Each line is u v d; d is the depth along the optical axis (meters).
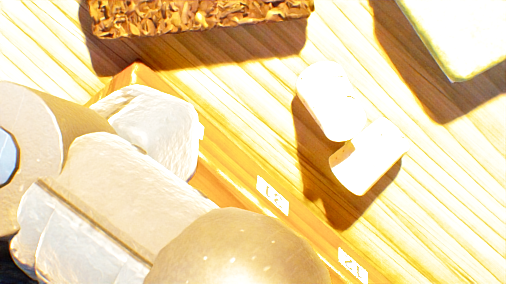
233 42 0.607
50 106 0.136
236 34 0.605
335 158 0.620
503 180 0.640
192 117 0.189
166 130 0.184
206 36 0.606
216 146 0.617
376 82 0.614
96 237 0.131
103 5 0.579
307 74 0.599
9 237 0.136
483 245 0.661
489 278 0.672
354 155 0.613
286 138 0.633
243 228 0.129
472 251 0.663
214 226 0.129
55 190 0.133
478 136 0.627
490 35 0.569
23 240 0.135
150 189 0.133
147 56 0.613
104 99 0.189
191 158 0.191
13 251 0.137
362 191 0.620
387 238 0.662
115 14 0.581
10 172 0.135
